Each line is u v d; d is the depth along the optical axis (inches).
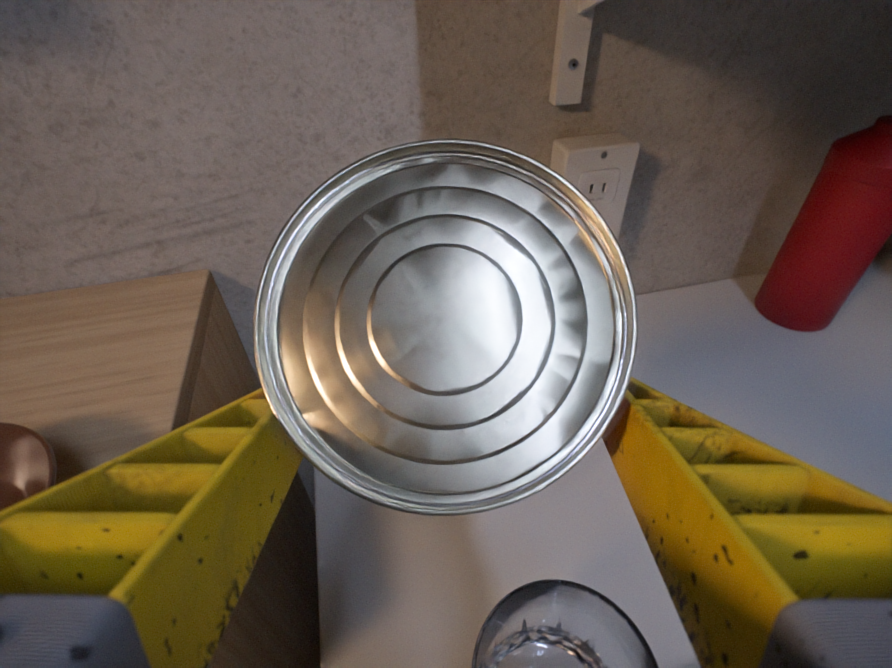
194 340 13.91
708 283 23.32
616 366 3.68
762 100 17.71
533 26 14.19
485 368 3.64
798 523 2.36
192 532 2.45
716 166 19.15
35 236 14.58
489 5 13.56
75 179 13.84
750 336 20.43
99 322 14.42
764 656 2.03
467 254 3.81
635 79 16.00
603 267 3.81
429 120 15.22
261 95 13.62
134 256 15.72
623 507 14.74
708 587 2.49
